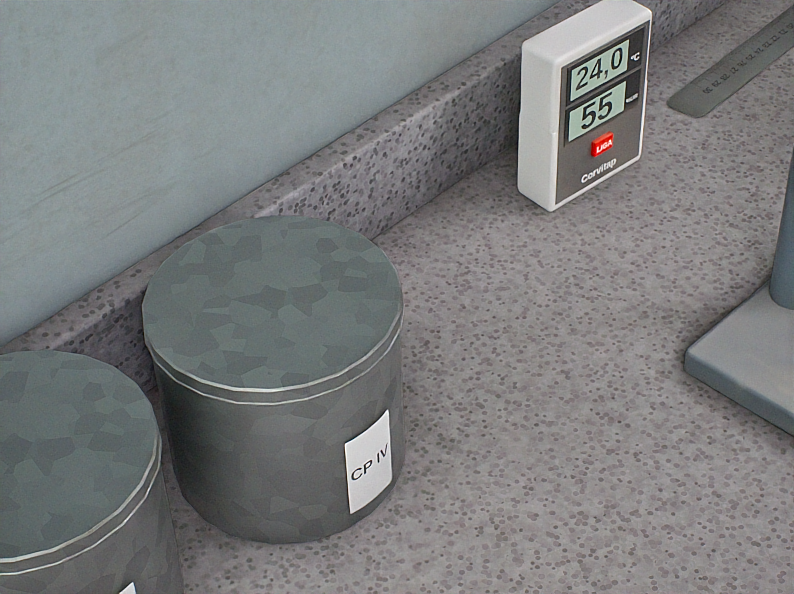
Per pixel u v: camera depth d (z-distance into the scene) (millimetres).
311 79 883
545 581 770
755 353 854
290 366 725
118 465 684
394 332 747
